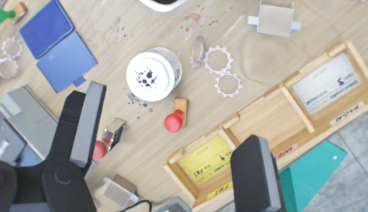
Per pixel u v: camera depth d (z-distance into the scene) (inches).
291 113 20.11
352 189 58.48
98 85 4.60
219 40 19.92
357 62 16.97
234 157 6.03
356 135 55.00
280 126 20.56
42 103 24.07
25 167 3.49
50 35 21.90
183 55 20.75
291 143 19.65
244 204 5.26
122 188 23.94
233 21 19.34
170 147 23.14
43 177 3.33
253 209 4.99
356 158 56.50
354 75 18.31
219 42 19.96
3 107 21.90
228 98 21.00
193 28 20.04
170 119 19.40
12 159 20.92
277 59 19.47
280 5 18.37
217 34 19.82
